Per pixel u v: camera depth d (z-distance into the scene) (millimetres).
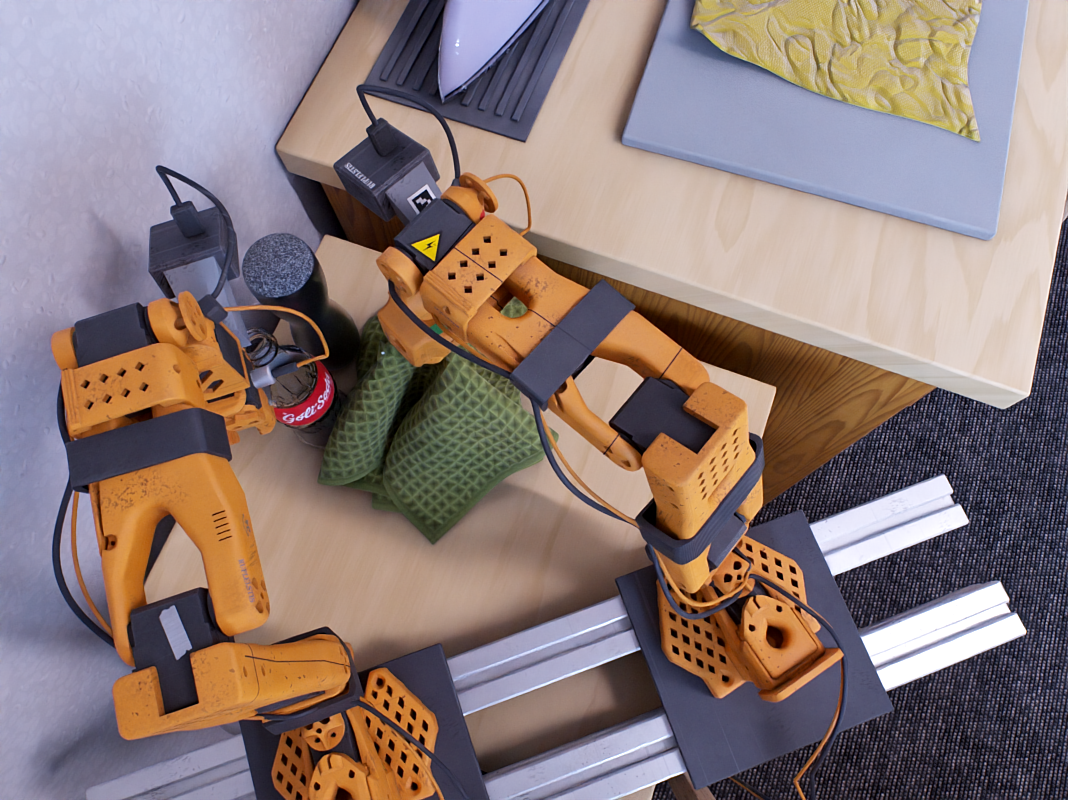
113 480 330
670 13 658
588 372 650
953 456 1441
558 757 521
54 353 344
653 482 342
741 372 753
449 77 620
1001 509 1408
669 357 357
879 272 591
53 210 446
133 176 499
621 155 628
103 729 697
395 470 601
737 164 610
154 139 505
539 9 660
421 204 431
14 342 451
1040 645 1333
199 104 536
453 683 535
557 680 538
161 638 309
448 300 352
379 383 555
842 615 540
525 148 632
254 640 588
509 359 355
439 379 536
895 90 625
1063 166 618
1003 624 542
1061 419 1459
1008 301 582
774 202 612
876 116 621
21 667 556
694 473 324
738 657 491
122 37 450
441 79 622
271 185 660
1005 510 1407
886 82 628
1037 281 587
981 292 585
